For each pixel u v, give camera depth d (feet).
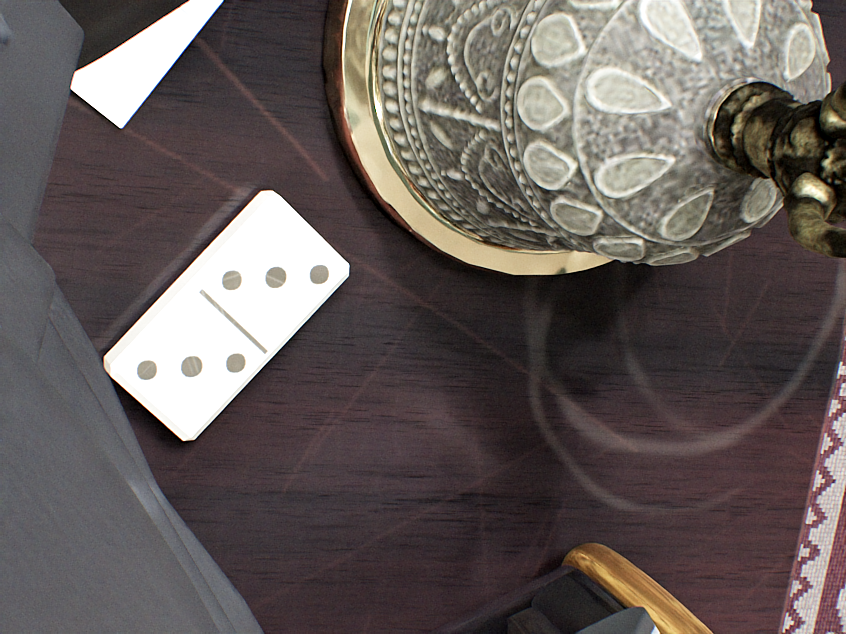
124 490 0.192
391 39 1.366
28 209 0.354
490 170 1.320
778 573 1.664
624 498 1.592
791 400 1.623
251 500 1.479
